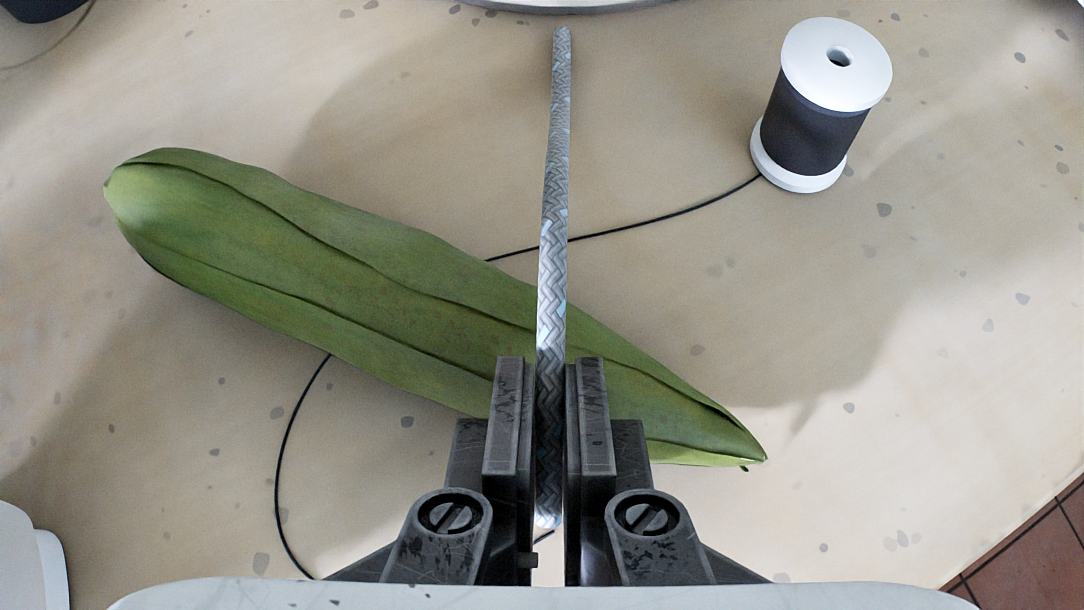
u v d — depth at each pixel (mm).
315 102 224
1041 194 206
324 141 218
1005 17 235
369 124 220
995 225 203
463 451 129
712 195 208
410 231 171
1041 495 172
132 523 176
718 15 234
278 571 172
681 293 197
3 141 226
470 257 172
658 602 71
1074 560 911
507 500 112
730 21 233
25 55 241
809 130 183
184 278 172
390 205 209
